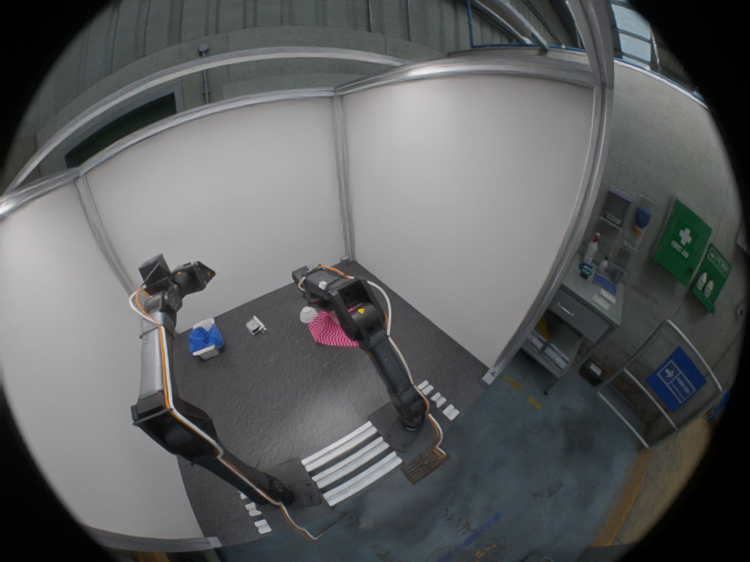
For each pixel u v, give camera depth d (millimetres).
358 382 720
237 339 868
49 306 148
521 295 520
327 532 688
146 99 567
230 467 236
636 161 570
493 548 466
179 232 697
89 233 378
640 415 689
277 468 443
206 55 627
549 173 340
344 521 755
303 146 839
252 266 987
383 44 1088
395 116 614
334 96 745
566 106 232
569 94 211
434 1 921
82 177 286
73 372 179
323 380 728
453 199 595
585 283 962
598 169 225
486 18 1138
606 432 789
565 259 360
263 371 750
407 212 783
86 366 239
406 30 1102
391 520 754
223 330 906
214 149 632
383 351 472
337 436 569
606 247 1006
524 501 672
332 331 901
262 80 924
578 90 190
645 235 684
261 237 946
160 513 167
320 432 578
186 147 559
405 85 516
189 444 202
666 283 572
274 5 606
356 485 425
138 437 310
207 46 576
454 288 737
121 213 491
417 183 682
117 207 468
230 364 765
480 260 602
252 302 1056
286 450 523
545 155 329
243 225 866
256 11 589
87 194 331
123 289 573
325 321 931
